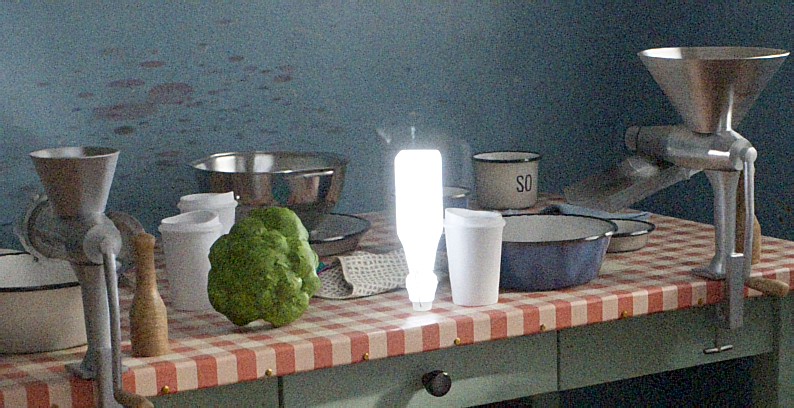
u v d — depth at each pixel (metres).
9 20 2.809
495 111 3.325
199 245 2.404
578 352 2.568
